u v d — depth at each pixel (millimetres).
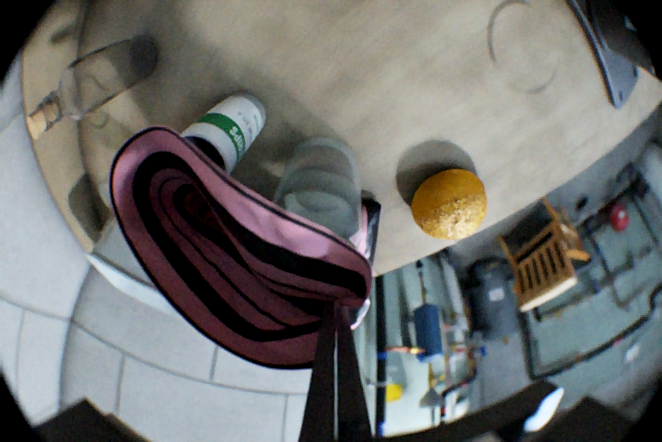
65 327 141
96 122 102
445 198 143
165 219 86
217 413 323
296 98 118
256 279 122
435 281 1517
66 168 103
